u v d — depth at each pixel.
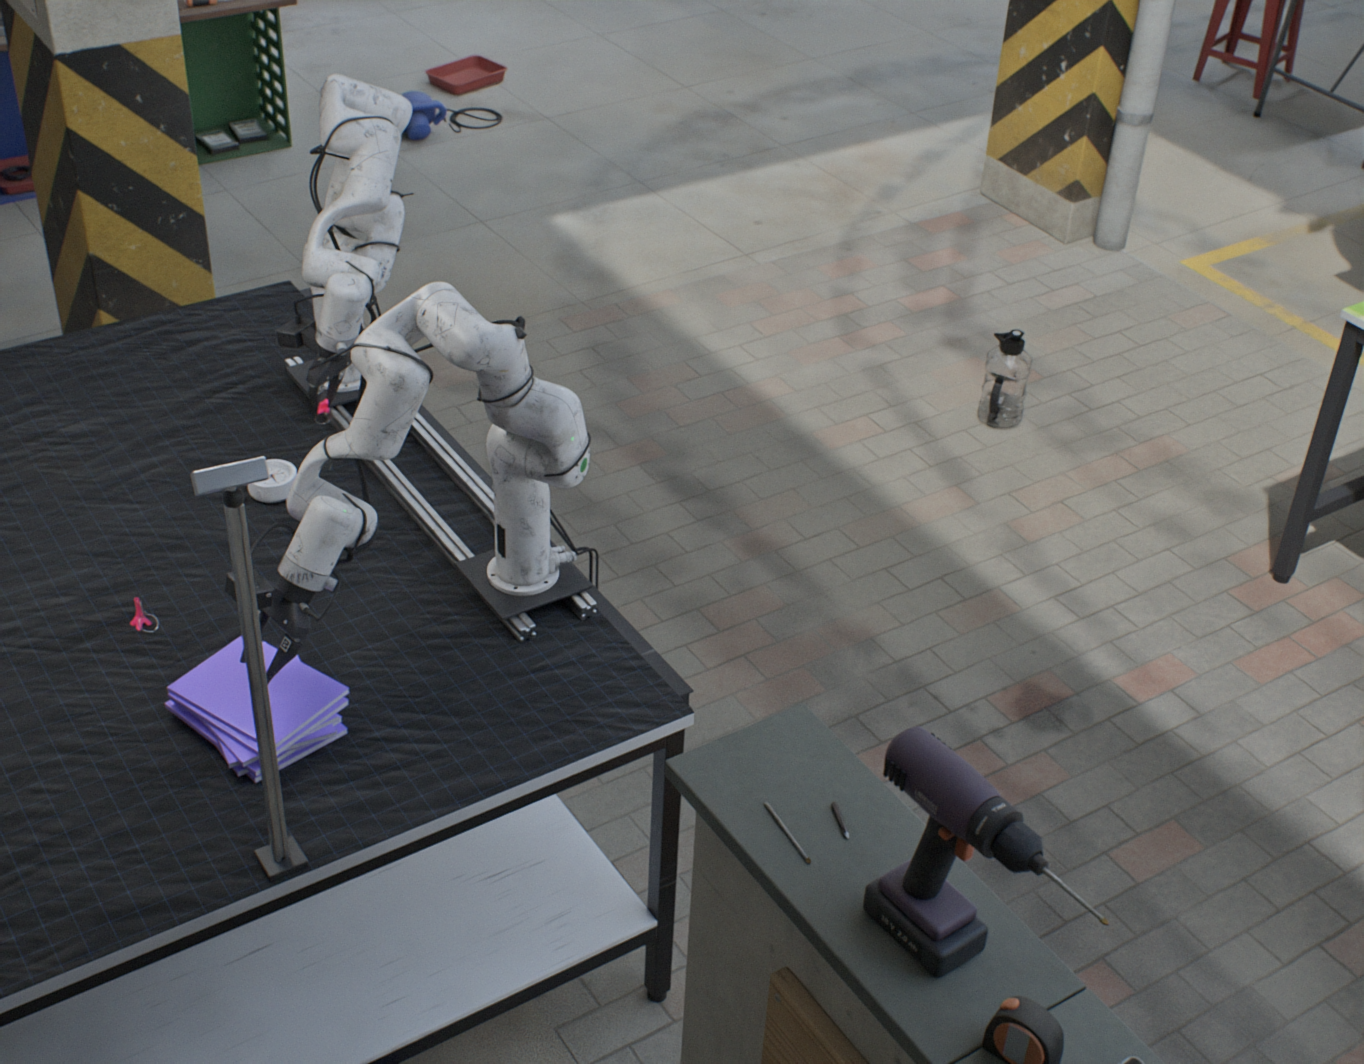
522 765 2.733
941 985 1.771
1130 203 5.791
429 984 2.979
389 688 2.864
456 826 2.680
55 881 2.497
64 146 3.879
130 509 3.230
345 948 3.034
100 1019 2.889
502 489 2.918
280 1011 2.920
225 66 6.244
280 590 2.660
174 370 3.631
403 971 2.999
